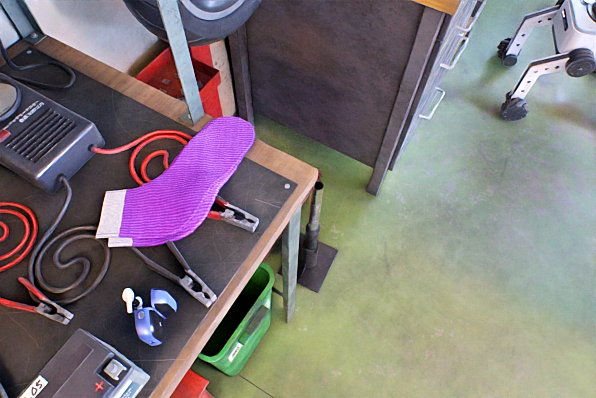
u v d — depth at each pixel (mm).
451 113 1830
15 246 574
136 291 547
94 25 910
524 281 1458
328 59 1259
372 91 1265
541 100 1880
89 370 421
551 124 1812
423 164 1692
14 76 721
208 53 1115
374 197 1611
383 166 1447
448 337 1358
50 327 522
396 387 1280
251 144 663
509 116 1786
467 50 2030
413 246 1514
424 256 1496
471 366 1316
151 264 547
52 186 596
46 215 598
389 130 1295
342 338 1349
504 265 1486
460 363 1319
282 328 1360
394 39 1087
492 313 1400
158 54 1129
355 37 1146
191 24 769
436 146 1739
